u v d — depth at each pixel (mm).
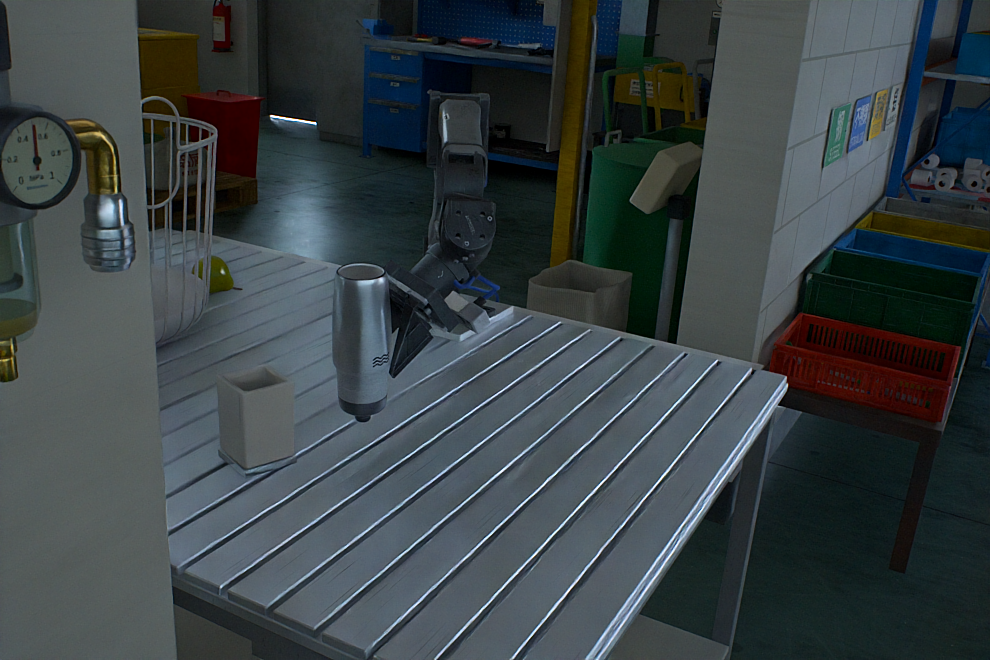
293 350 1556
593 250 3493
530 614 946
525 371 1526
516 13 6932
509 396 1432
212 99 5687
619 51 6335
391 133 6903
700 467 1259
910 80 3661
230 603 953
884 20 2982
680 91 5864
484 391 1443
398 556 1025
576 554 1050
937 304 2517
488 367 1532
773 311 2483
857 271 2882
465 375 1495
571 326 1737
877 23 2884
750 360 2393
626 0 6217
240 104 5737
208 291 1603
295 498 1121
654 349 1655
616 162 3311
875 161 3479
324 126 7534
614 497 1172
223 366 1467
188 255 1991
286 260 2002
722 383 1532
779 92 2182
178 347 1525
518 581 1017
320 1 7231
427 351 1585
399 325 1171
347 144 7520
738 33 2191
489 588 982
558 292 2809
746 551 1658
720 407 1449
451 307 1237
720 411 1460
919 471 2300
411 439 1281
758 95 2207
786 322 2673
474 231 1131
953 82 4953
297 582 970
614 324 2908
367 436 1281
